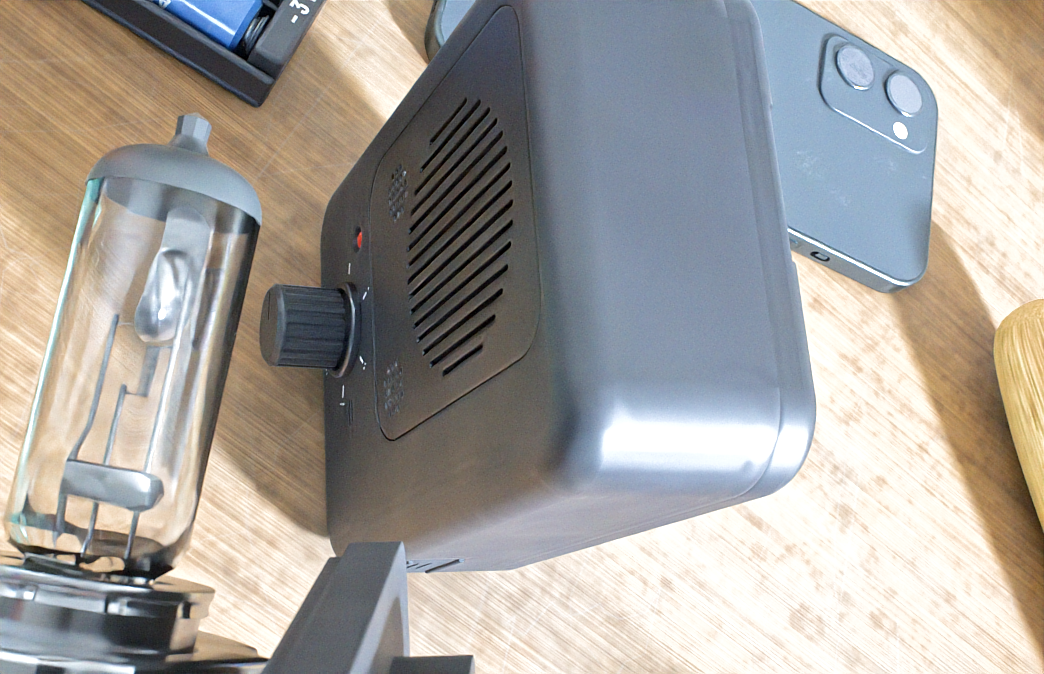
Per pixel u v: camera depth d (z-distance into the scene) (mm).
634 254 144
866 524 285
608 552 250
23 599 100
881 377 302
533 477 145
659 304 144
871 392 299
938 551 293
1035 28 378
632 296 142
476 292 164
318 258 240
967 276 328
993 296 331
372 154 208
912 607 284
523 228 150
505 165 156
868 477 290
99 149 226
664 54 156
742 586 263
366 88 257
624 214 145
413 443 181
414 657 104
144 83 234
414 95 190
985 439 312
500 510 157
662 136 152
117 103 230
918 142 322
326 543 223
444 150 177
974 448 309
